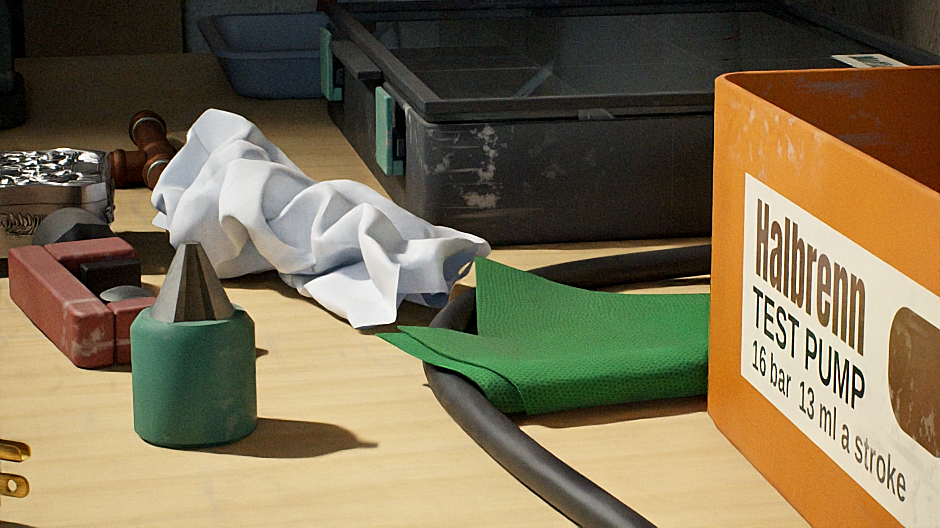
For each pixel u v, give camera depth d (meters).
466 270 0.925
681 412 0.769
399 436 0.745
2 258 0.986
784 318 0.665
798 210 0.648
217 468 0.715
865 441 0.603
